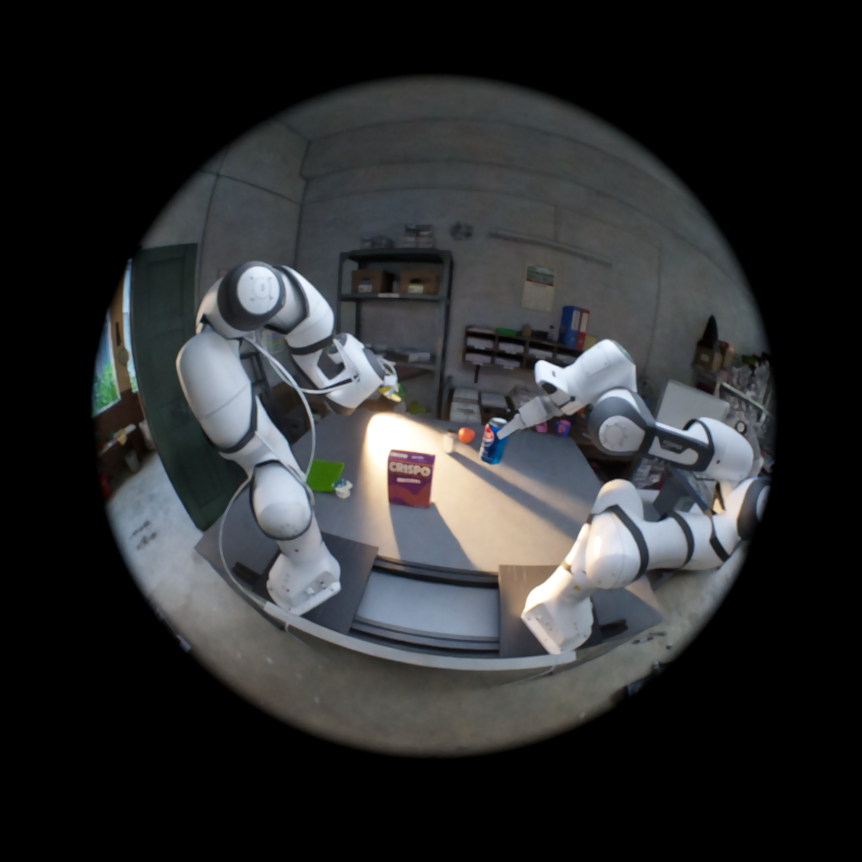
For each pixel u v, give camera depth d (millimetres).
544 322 2067
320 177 1612
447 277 1648
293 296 349
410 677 757
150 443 1768
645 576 533
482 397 2219
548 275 1873
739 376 1382
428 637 428
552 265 1829
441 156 1420
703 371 1640
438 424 1535
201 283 1042
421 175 1591
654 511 1567
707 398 1387
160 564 767
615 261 1664
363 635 433
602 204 1417
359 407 2212
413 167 1551
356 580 545
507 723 463
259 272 233
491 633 460
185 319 938
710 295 1413
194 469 1202
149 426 846
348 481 982
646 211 1249
